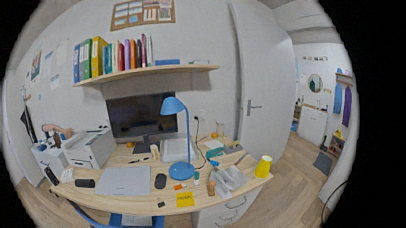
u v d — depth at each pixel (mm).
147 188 437
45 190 493
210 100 958
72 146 536
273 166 1195
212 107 979
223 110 1003
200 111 945
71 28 512
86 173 488
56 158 452
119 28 653
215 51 842
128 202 360
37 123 671
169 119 805
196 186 449
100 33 639
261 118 900
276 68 792
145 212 321
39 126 692
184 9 689
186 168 567
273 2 513
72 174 414
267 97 852
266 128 956
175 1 649
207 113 988
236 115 1041
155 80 849
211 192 395
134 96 721
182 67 630
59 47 538
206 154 688
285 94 907
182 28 750
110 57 580
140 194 405
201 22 747
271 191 811
